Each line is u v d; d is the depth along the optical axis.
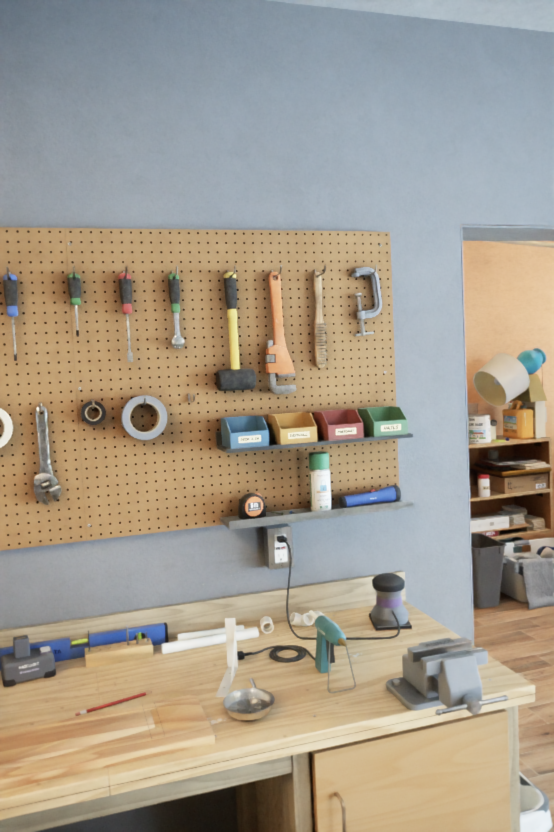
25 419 1.748
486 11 2.019
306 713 1.451
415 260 2.072
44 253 1.740
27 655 1.678
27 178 1.743
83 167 1.781
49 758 1.294
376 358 2.024
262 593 1.964
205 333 1.871
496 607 4.468
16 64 1.721
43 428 1.741
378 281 1.990
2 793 1.224
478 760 1.517
